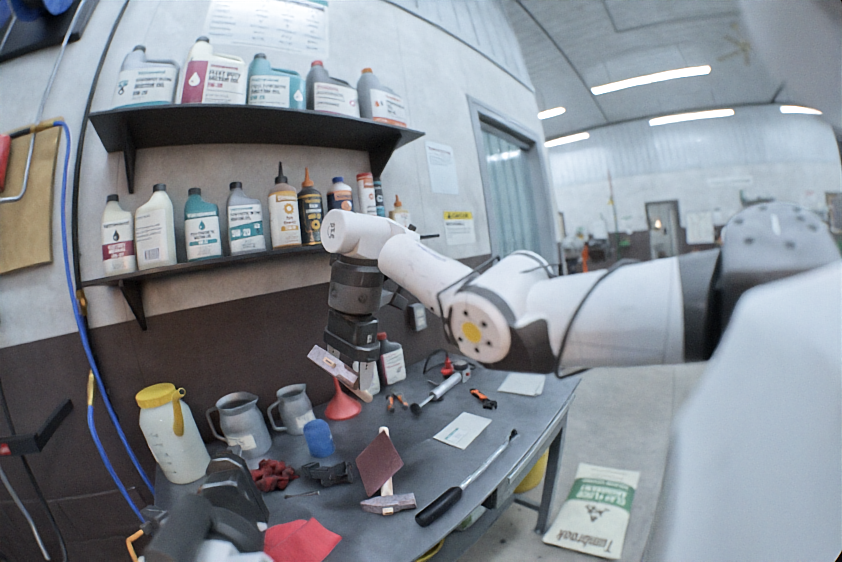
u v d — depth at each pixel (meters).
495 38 2.018
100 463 0.390
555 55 3.749
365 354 0.443
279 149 0.874
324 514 0.451
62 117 0.310
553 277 0.303
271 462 0.600
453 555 0.788
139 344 0.567
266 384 0.837
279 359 0.875
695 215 5.198
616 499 0.912
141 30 0.435
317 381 0.964
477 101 1.687
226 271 0.768
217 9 0.615
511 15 2.823
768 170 3.102
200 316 0.708
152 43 0.485
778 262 0.069
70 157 0.375
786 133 2.244
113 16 0.323
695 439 0.053
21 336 0.258
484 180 1.677
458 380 1.011
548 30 3.078
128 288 0.464
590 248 5.827
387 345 1.074
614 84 3.606
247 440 0.627
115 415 0.450
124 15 0.356
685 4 1.473
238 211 0.676
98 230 0.479
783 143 2.437
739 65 1.989
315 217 0.841
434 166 1.386
